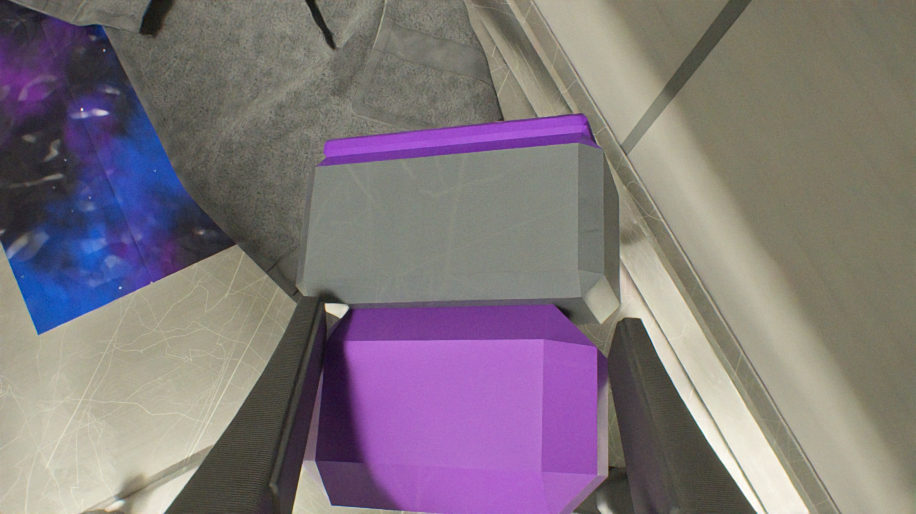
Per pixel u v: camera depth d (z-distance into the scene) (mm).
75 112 490
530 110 512
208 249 475
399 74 502
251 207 479
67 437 443
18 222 470
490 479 127
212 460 105
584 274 131
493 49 521
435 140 150
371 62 498
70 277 465
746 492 463
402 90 500
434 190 143
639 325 140
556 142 139
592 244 132
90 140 486
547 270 131
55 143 484
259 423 112
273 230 476
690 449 114
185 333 462
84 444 443
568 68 455
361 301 146
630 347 135
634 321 141
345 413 137
